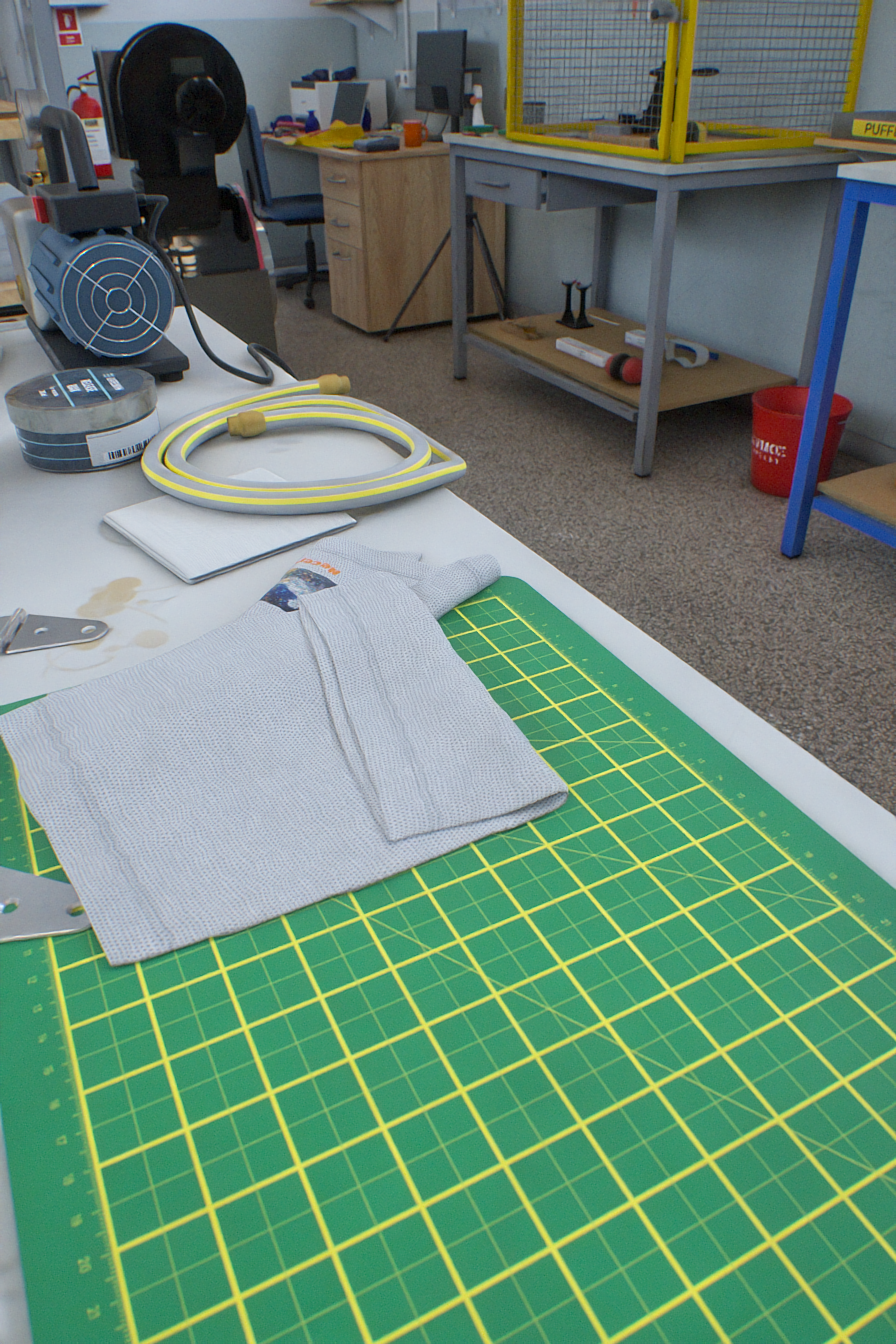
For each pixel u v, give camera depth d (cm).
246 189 460.0
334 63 510.7
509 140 300.9
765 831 37.0
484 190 318.0
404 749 41.0
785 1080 28.2
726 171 247.7
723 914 33.6
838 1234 24.4
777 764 40.9
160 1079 28.6
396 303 420.3
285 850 36.3
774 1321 22.8
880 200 190.1
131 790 38.6
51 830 36.9
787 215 295.6
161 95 323.2
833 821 37.9
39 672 47.9
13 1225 25.3
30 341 101.7
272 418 74.8
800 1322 22.7
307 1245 24.5
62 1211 25.3
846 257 201.1
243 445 73.9
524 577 55.3
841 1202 25.1
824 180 280.0
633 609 222.0
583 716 43.5
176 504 63.4
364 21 487.5
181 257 333.7
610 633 50.0
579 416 333.3
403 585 50.0
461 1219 25.0
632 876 35.2
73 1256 24.3
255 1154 26.6
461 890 34.8
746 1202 25.2
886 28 248.9
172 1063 29.0
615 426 324.3
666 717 43.3
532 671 46.6
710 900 34.2
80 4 432.7
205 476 63.6
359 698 43.9
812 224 288.4
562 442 312.4
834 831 37.5
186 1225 25.0
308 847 36.4
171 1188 25.8
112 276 79.5
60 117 77.8
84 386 71.4
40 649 49.7
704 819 37.7
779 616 218.3
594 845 36.6
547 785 38.1
